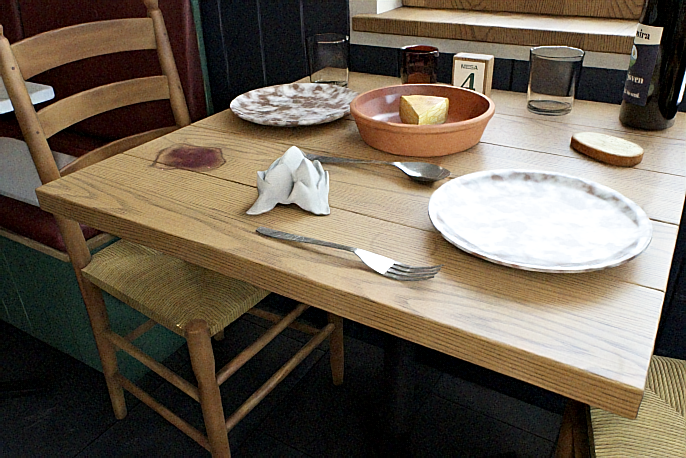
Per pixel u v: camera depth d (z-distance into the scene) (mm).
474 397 1385
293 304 1656
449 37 1060
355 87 1053
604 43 931
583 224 564
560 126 841
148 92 1220
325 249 555
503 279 503
